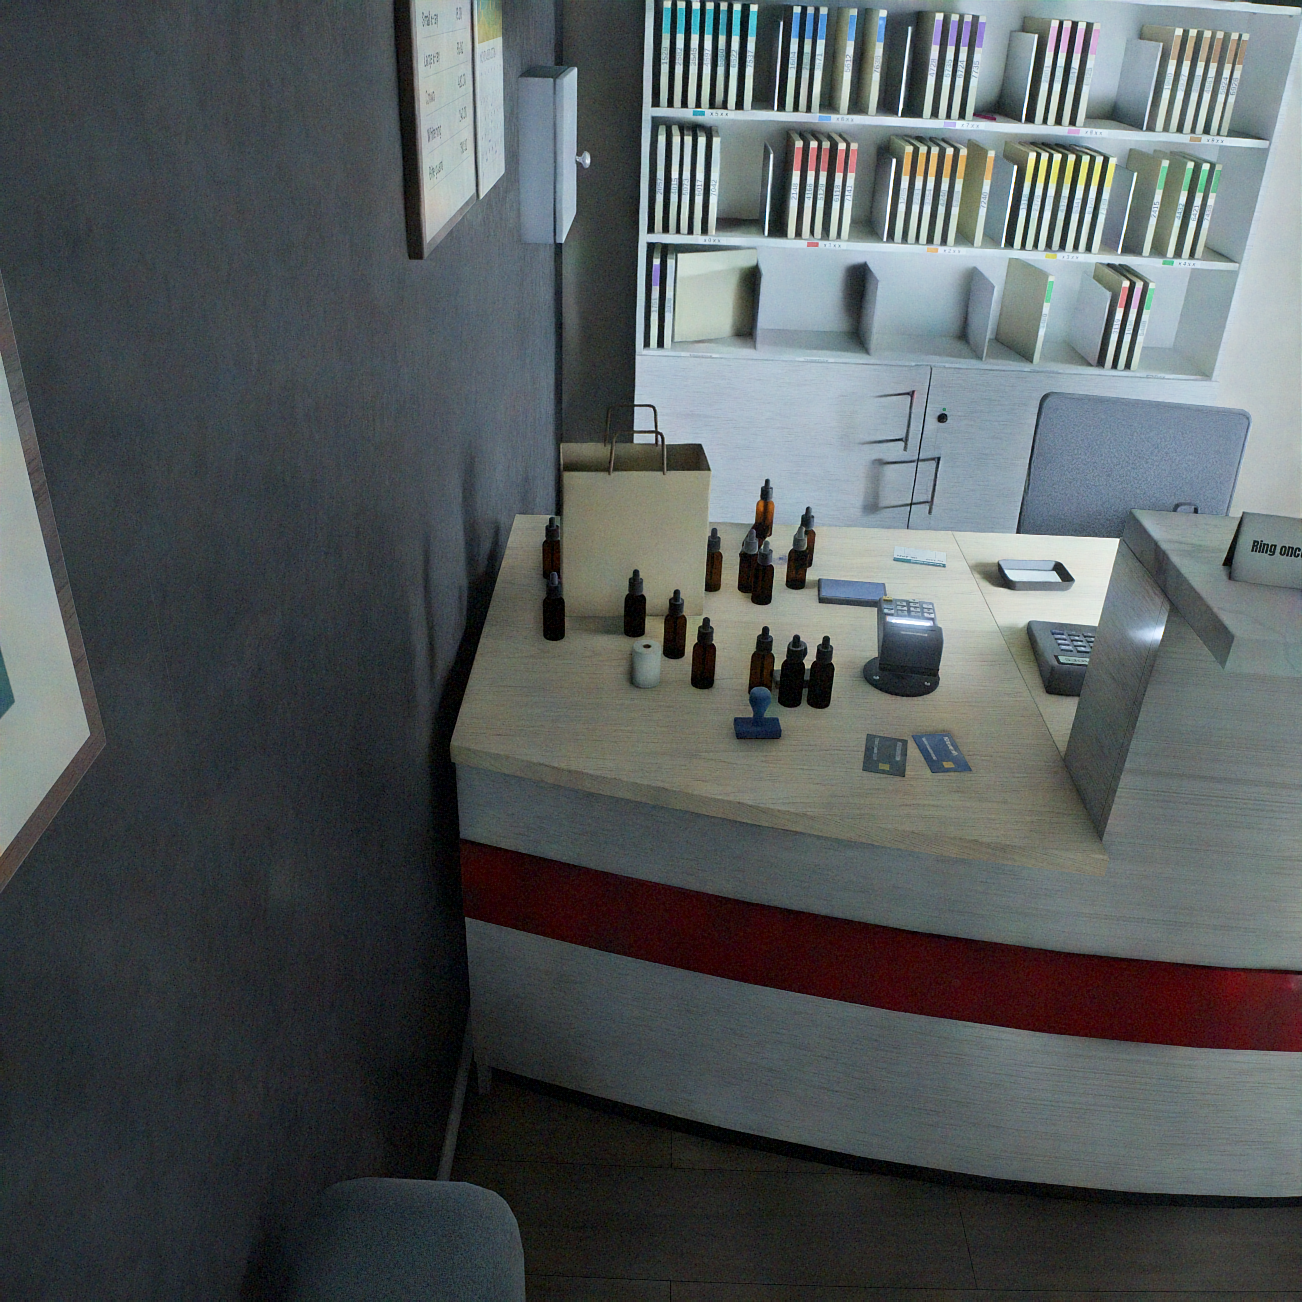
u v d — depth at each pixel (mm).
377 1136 1296
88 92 549
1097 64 2973
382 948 1295
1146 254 2970
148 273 629
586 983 1709
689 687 1662
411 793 1430
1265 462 3524
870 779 1485
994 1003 1533
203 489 725
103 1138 611
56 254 530
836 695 1655
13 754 478
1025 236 2967
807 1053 1660
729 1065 1710
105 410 588
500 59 1862
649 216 3184
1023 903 1454
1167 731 1303
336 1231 868
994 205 3056
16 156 490
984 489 3248
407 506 1341
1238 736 1294
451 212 1430
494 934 1717
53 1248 556
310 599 969
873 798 1450
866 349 3187
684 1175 1819
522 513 2540
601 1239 1720
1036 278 3078
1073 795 1466
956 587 1959
